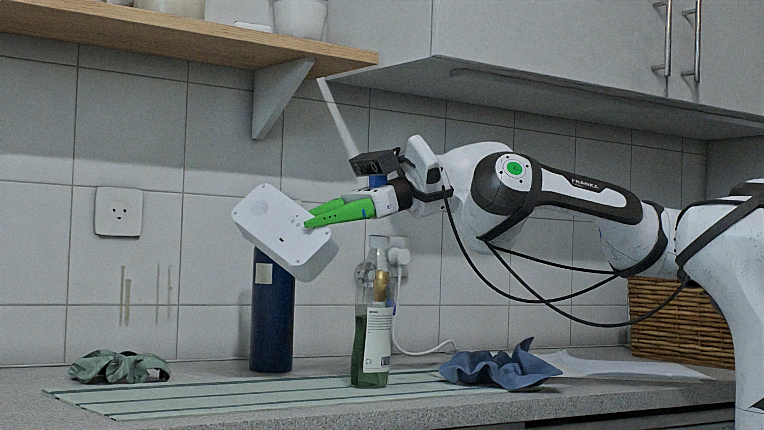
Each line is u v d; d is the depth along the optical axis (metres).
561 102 2.144
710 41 2.139
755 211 1.151
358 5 1.897
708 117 2.213
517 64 1.808
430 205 1.509
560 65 1.872
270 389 1.434
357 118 2.026
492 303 2.234
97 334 1.707
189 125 1.810
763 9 2.254
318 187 1.970
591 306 2.422
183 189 1.802
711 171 2.676
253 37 1.634
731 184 2.624
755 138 2.573
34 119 1.648
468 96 2.107
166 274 1.781
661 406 1.616
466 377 1.546
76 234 1.687
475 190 1.441
